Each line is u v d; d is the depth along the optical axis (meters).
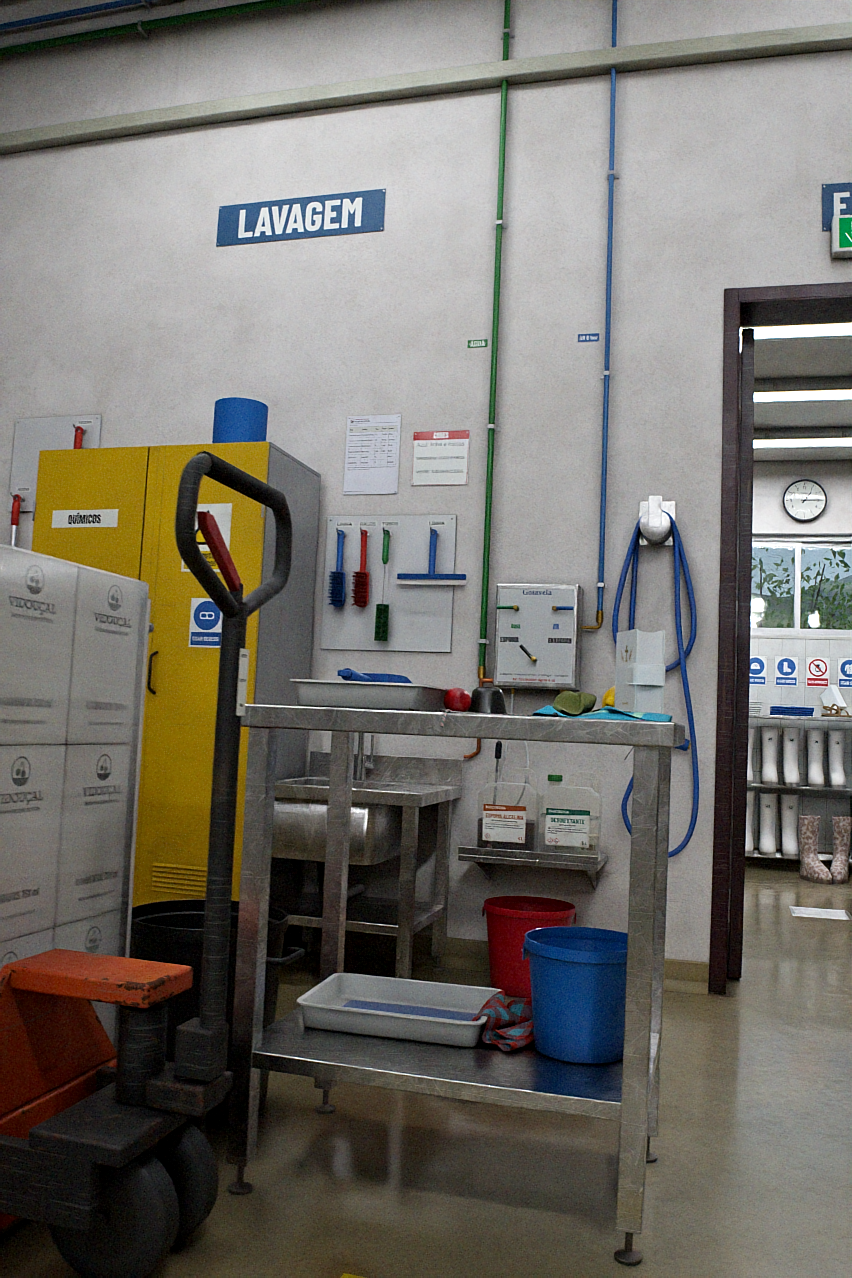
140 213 4.172
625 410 3.557
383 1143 2.009
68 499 3.541
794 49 3.479
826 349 4.917
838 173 3.430
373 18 3.964
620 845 3.431
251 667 3.296
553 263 3.675
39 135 4.278
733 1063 2.590
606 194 3.645
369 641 3.726
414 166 3.857
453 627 3.654
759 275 3.473
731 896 3.513
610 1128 2.133
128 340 4.130
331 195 3.937
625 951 1.783
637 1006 1.605
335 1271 1.520
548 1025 1.807
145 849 3.341
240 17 4.132
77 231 4.249
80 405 4.164
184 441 4.016
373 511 3.776
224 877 1.520
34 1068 1.594
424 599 3.684
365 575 3.710
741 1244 1.648
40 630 1.690
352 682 1.862
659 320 3.553
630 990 1.611
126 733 1.944
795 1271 1.563
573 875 3.463
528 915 3.138
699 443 3.479
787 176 3.476
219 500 3.381
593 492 3.562
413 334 3.796
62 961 1.587
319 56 4.014
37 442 4.195
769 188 3.489
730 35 3.512
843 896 5.443
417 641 3.677
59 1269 1.477
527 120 3.751
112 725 1.898
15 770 1.634
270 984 2.146
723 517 3.429
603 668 3.499
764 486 6.985
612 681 3.487
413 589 3.699
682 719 3.413
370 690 1.863
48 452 3.581
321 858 3.182
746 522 3.612
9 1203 1.395
